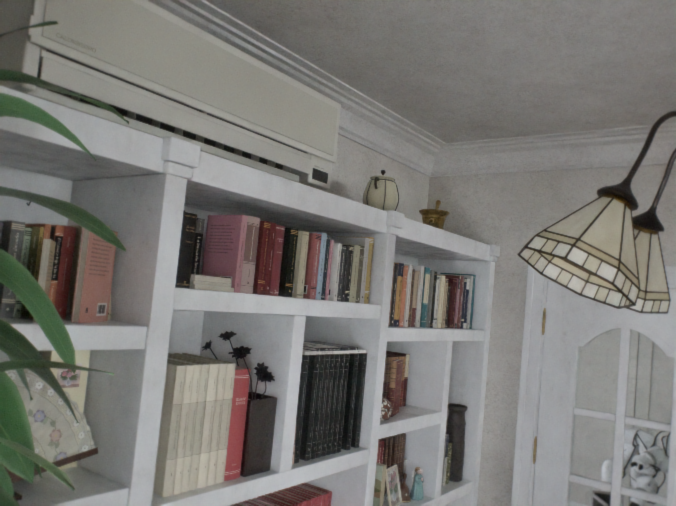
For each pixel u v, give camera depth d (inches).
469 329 99.10
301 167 71.68
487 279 102.62
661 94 74.78
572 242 36.73
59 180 55.51
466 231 108.13
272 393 62.40
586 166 96.39
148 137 46.80
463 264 105.56
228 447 56.75
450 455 97.68
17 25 46.89
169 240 48.47
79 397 50.41
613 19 57.44
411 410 88.47
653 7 54.61
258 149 65.71
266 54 72.12
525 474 96.88
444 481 96.13
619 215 38.25
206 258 59.39
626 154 92.45
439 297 92.45
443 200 111.57
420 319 88.32
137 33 52.65
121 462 47.44
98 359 50.84
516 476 97.46
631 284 36.87
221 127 61.29
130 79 52.43
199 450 53.71
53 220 55.18
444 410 90.62
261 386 63.42
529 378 98.16
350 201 68.99
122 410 48.09
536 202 101.08
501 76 73.78
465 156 107.75
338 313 67.87
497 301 103.26
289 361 61.50
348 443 72.38
